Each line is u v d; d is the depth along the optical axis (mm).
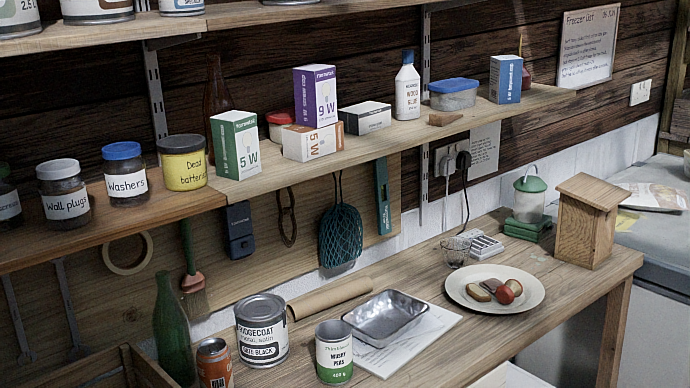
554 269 1684
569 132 2291
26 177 1135
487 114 1558
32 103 1109
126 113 1222
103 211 1069
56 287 1205
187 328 1445
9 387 1198
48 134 1140
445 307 1530
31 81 1098
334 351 1245
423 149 1782
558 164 2298
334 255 1589
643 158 2739
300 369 1329
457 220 1997
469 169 1961
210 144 1357
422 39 1672
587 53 2213
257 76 1388
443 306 1535
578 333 2033
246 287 1501
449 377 1287
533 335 1460
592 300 1659
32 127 1120
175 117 1289
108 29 927
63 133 1156
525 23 1955
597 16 2192
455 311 1513
